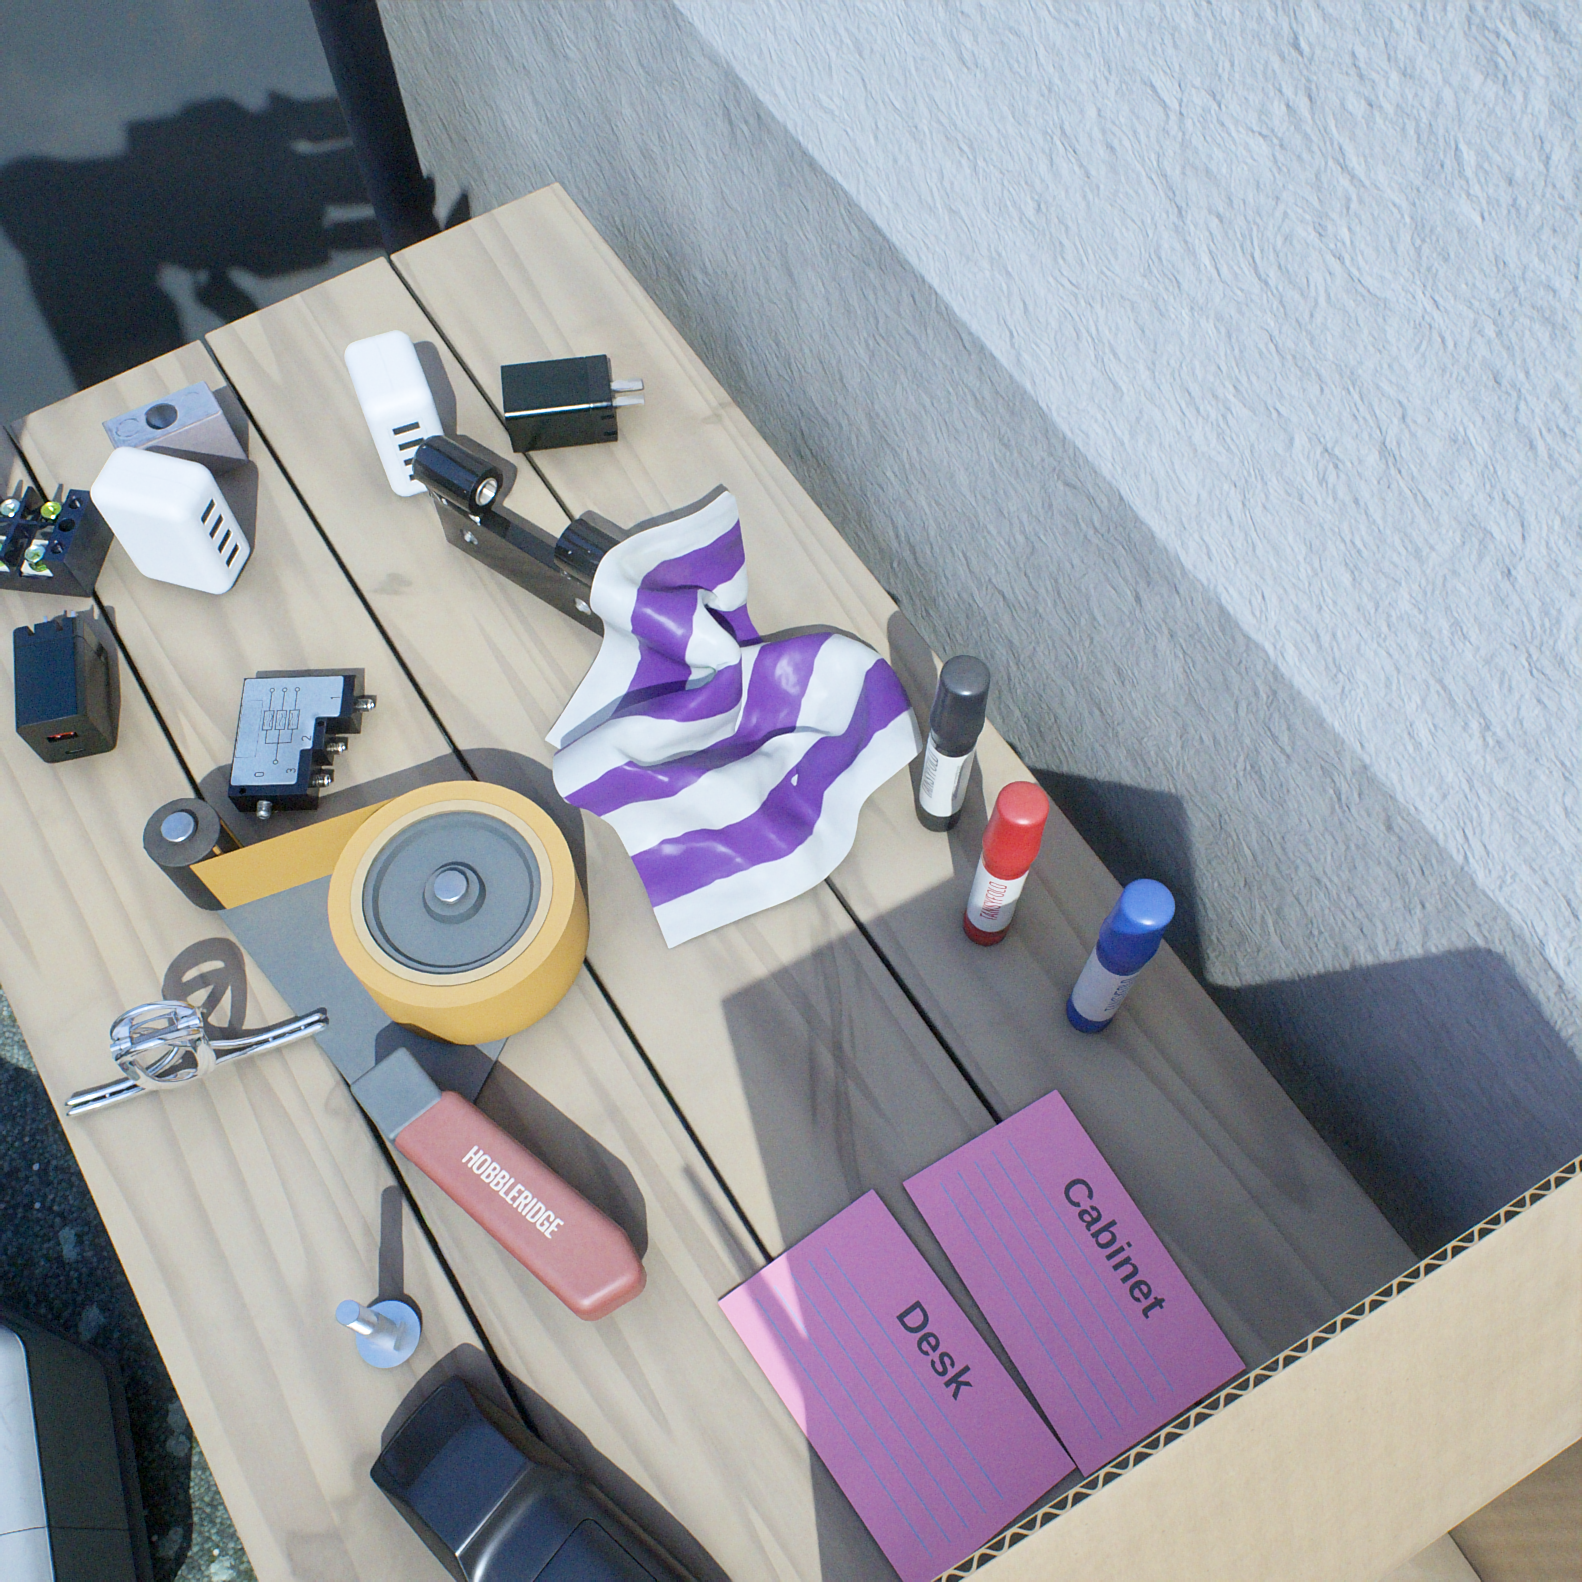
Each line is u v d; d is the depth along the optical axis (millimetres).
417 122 1214
